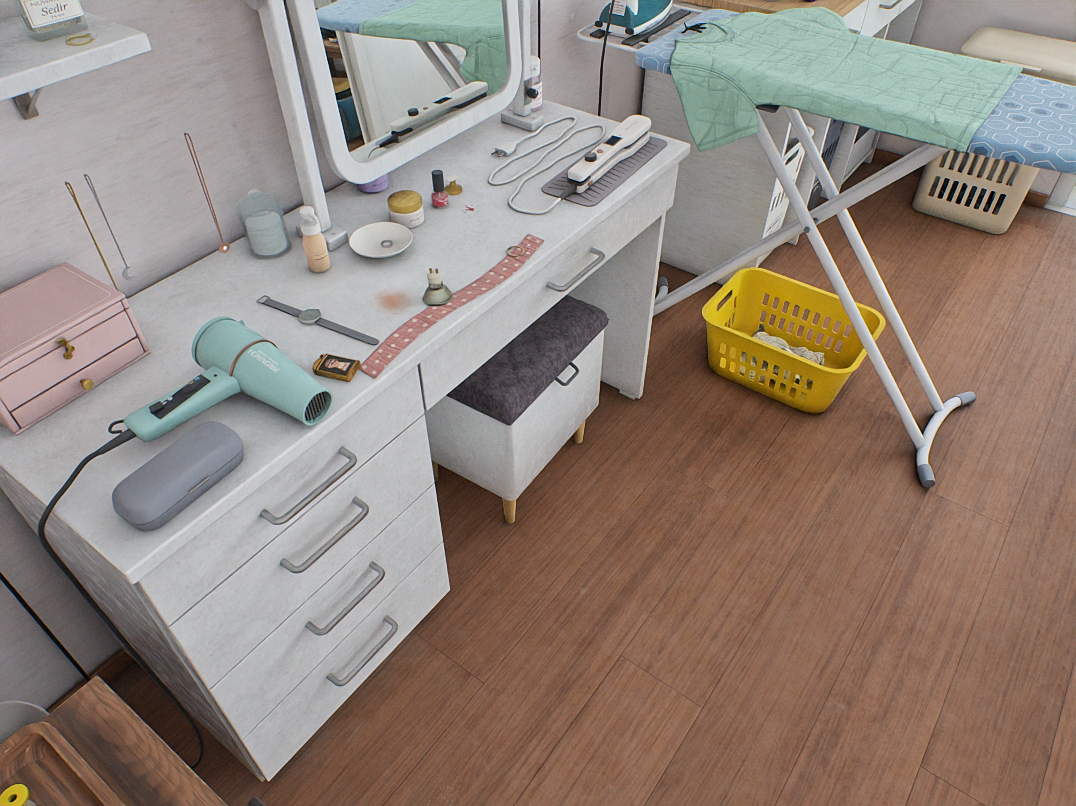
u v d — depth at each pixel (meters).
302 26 1.154
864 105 1.535
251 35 1.262
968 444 2.071
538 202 1.476
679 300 2.309
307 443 1.042
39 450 1.018
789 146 2.576
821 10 1.978
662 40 1.820
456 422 1.690
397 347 1.165
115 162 1.169
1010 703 1.561
